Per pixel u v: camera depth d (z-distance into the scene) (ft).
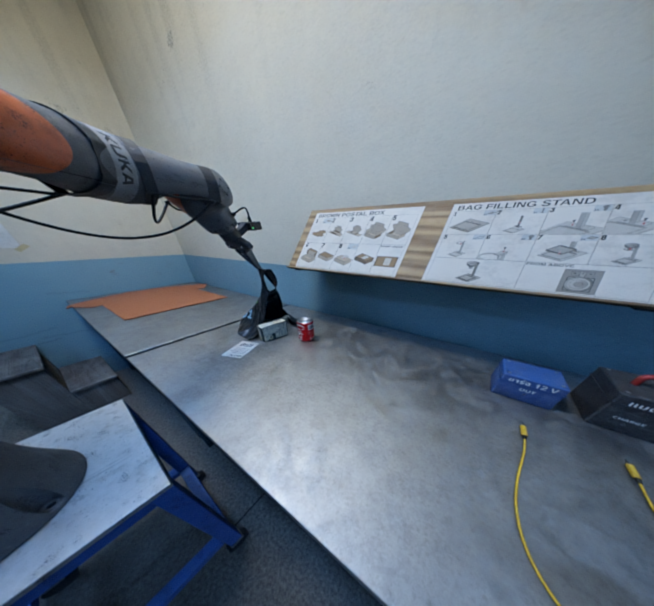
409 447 1.315
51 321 4.232
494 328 2.319
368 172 2.230
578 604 0.755
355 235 2.367
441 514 0.998
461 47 1.503
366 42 1.753
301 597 2.038
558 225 1.522
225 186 1.683
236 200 3.527
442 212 1.944
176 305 3.933
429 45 1.578
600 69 1.266
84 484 1.262
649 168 1.340
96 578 2.143
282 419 1.510
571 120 1.407
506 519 0.981
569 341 2.011
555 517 0.990
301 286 3.712
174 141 3.636
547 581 0.805
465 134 1.706
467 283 1.738
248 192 3.292
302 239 2.766
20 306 3.872
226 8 2.190
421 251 1.973
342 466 1.204
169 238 5.283
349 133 2.147
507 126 1.568
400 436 1.387
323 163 2.439
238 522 2.569
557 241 1.508
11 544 0.987
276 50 2.133
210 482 2.984
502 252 1.658
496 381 1.734
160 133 3.731
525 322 2.130
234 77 2.506
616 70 1.242
